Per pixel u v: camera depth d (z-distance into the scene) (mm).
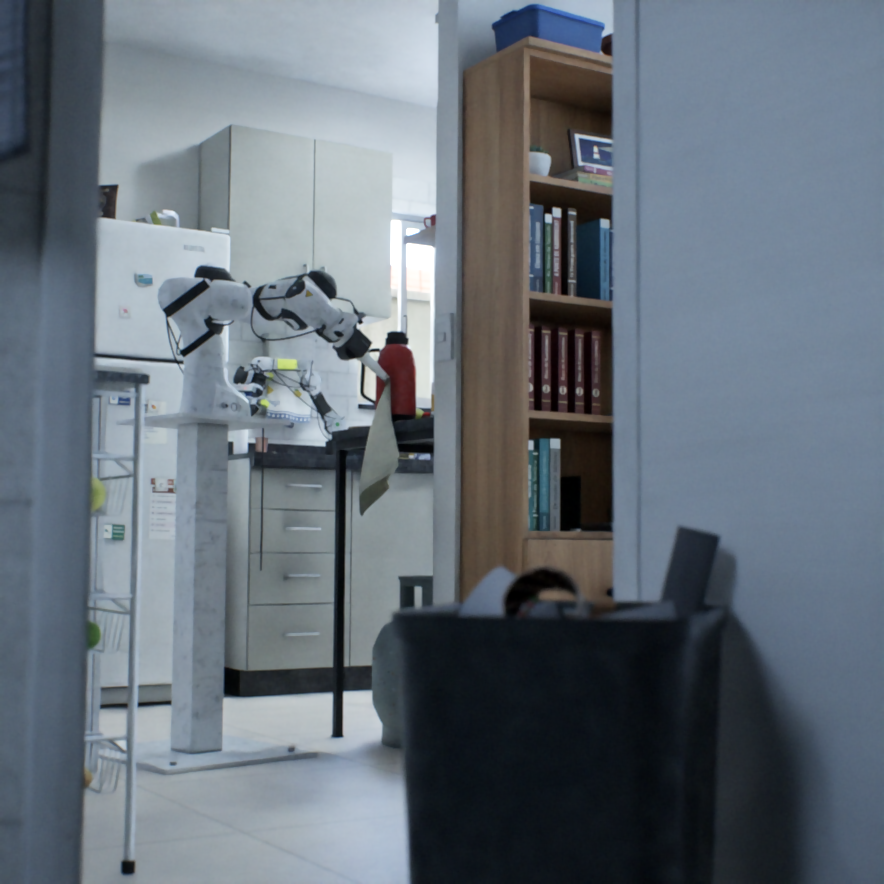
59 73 1355
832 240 1446
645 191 1742
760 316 1540
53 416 1332
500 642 1257
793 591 1475
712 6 1639
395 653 3838
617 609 1606
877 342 1384
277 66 5803
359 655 5310
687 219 1664
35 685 1307
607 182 3579
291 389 5768
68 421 1339
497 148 3478
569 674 1240
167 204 5621
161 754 3627
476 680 1266
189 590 3686
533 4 3464
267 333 5760
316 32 5414
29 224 1345
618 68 1874
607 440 3798
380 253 5755
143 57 5605
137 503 2415
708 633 1374
